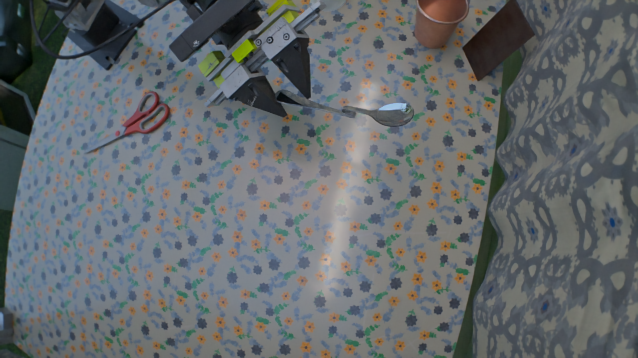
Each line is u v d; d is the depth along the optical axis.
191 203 0.600
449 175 0.603
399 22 0.648
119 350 0.557
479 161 0.606
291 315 0.571
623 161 0.253
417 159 0.608
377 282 0.578
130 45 0.653
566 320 0.300
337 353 0.560
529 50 0.600
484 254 0.819
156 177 0.608
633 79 0.250
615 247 0.268
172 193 0.603
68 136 0.624
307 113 0.622
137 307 0.571
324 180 0.604
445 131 0.615
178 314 0.570
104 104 0.633
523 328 0.376
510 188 0.531
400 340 0.562
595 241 0.305
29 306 0.566
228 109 0.625
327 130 0.617
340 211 0.596
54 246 0.588
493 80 0.629
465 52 0.633
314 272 0.581
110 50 0.641
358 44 0.641
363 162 0.608
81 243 0.589
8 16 1.322
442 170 0.604
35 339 0.554
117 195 0.603
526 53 0.614
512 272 0.474
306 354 0.560
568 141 0.392
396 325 0.567
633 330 0.201
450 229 0.589
